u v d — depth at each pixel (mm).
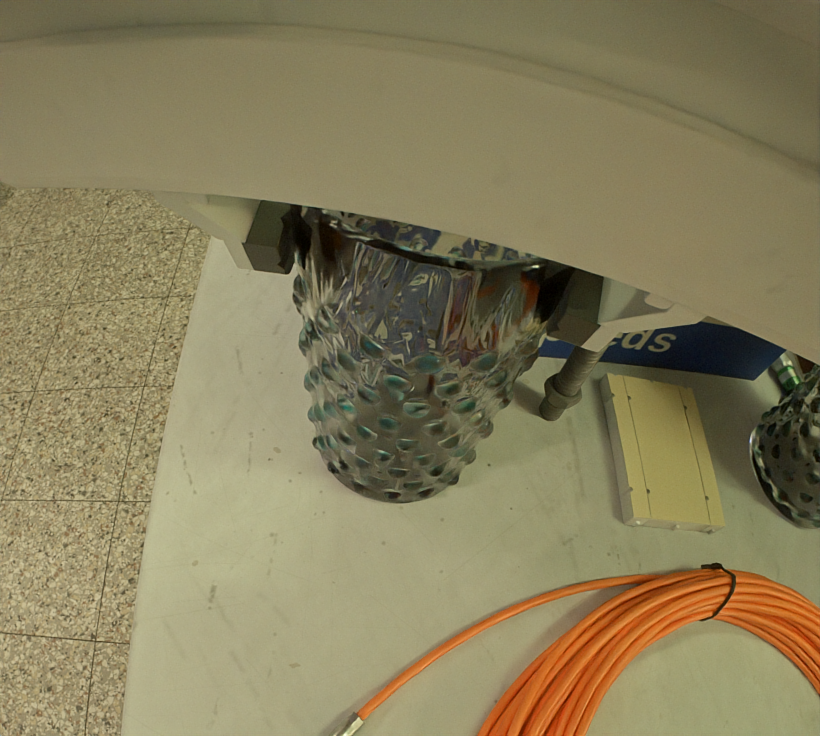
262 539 220
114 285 1265
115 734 897
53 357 1181
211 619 208
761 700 198
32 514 1039
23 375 1164
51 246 1331
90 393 1143
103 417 1120
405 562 218
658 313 94
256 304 265
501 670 204
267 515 224
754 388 258
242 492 227
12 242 1347
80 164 78
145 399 1136
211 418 240
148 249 1313
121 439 1101
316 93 55
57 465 1078
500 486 231
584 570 218
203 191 84
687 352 242
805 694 199
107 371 1164
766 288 63
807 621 192
